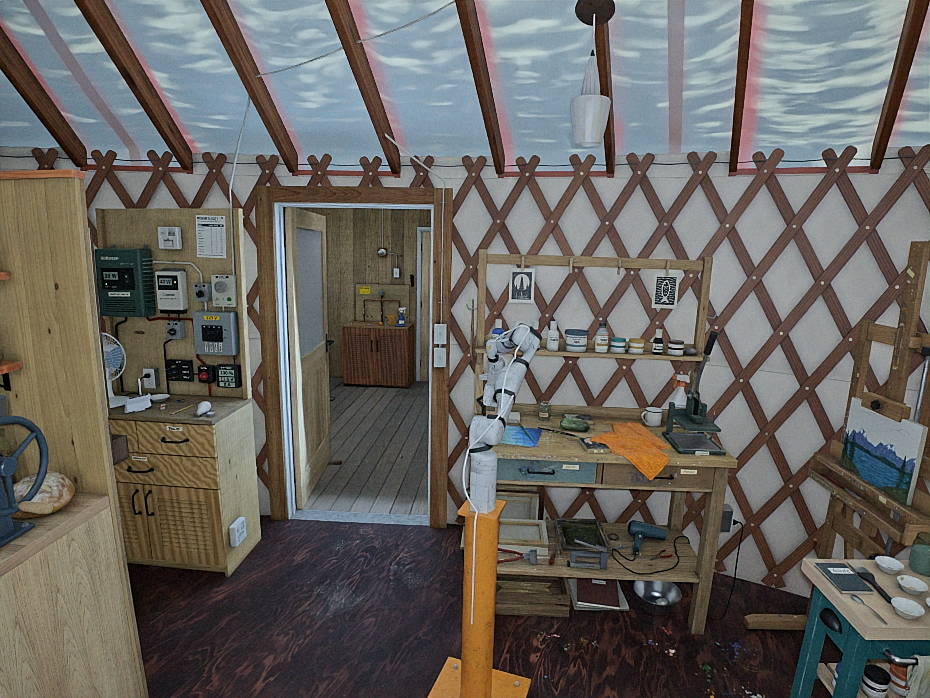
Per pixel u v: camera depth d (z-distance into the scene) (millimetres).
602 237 2805
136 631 1862
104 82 2276
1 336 1636
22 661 1367
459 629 2401
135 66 2178
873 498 1985
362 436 4915
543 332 3031
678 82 2103
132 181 2889
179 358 2904
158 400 2765
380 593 2646
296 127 2725
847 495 2013
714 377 2738
